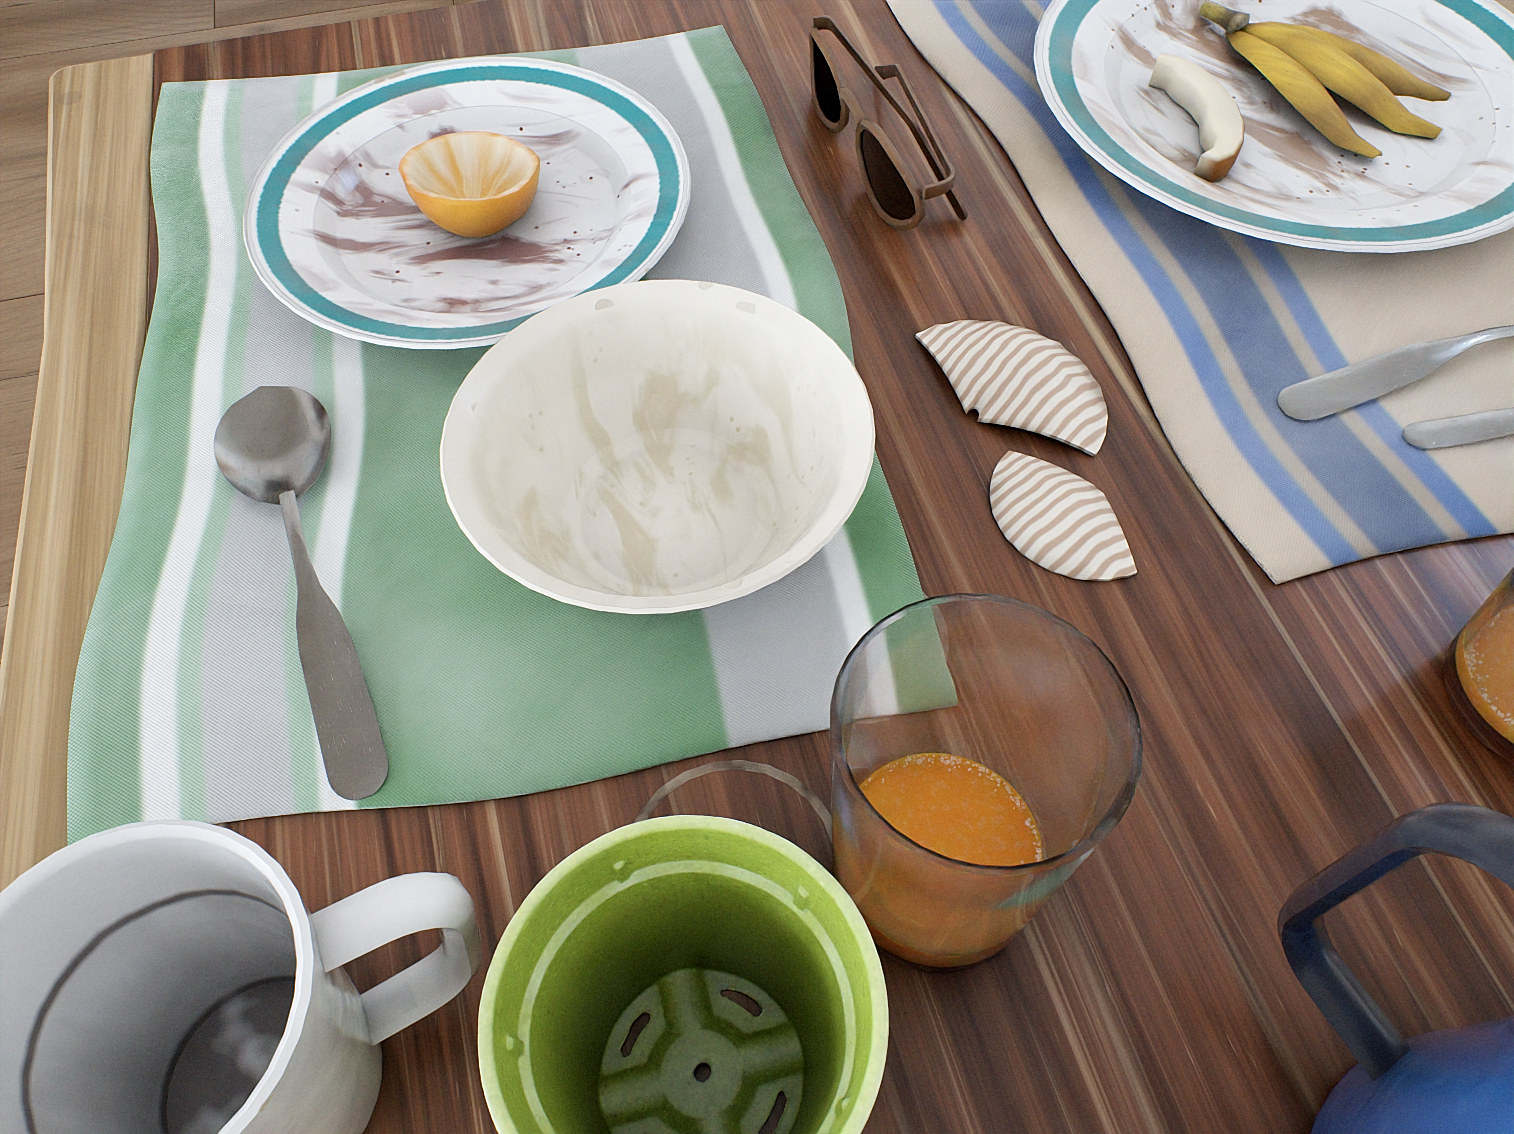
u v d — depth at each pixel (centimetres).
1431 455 46.0
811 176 56.3
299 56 62.2
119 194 55.9
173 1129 32.4
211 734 39.5
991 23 62.9
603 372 44.7
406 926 27.2
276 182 52.6
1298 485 45.2
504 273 51.4
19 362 152.5
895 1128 32.8
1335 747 39.3
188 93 59.8
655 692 40.3
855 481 38.5
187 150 57.2
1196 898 36.5
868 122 52.7
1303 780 38.6
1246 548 43.7
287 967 33.8
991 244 53.5
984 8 63.7
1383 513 44.4
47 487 45.9
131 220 54.8
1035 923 36.1
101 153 57.7
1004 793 35.8
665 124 54.6
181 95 59.7
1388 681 40.7
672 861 30.1
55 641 42.0
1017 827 35.2
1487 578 43.1
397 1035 34.3
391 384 48.6
